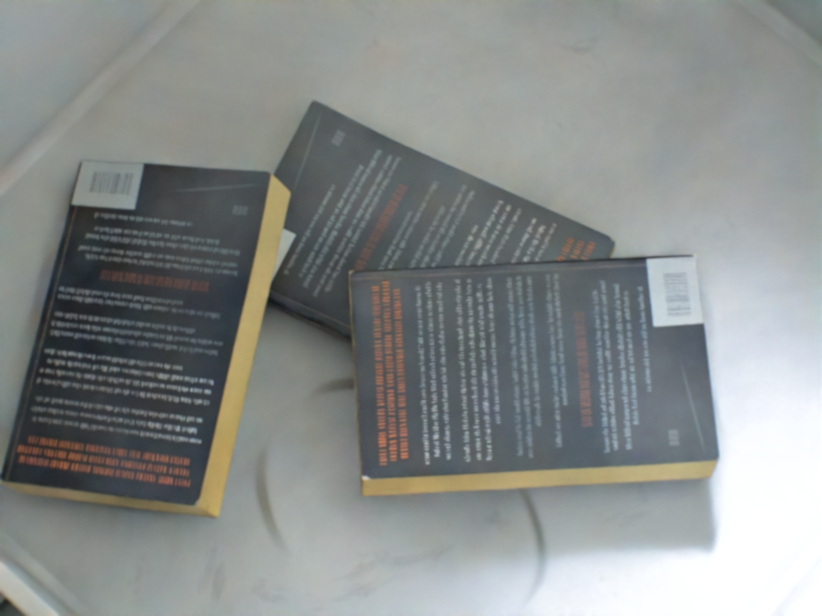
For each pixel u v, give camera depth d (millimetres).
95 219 1166
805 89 1220
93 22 1169
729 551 1137
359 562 1133
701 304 1136
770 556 1136
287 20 1230
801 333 1174
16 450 1129
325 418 1157
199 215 1151
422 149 1206
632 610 1126
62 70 1176
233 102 1214
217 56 1223
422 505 1143
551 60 1224
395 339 1125
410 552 1135
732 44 1228
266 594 1127
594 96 1217
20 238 1188
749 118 1214
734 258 1188
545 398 1118
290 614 1124
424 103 1215
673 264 1143
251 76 1219
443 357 1123
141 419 1118
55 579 1129
